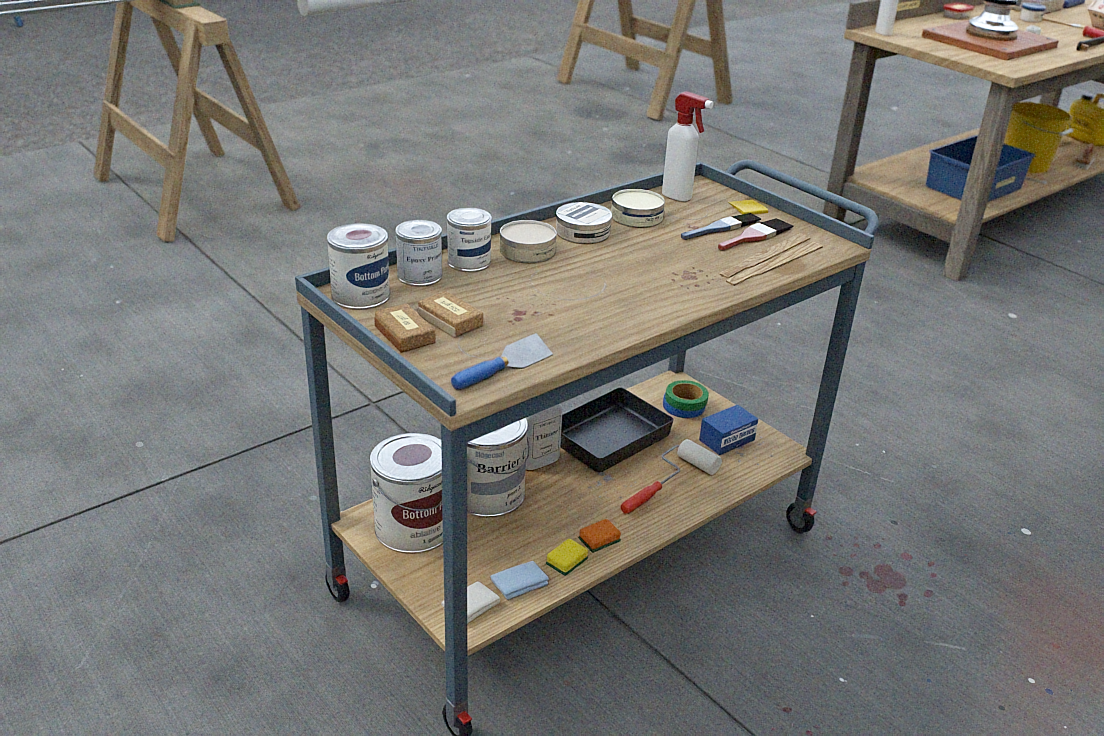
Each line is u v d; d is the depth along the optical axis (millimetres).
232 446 2871
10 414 2954
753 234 2243
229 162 4656
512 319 1911
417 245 1960
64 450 2823
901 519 2717
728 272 2102
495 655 2270
